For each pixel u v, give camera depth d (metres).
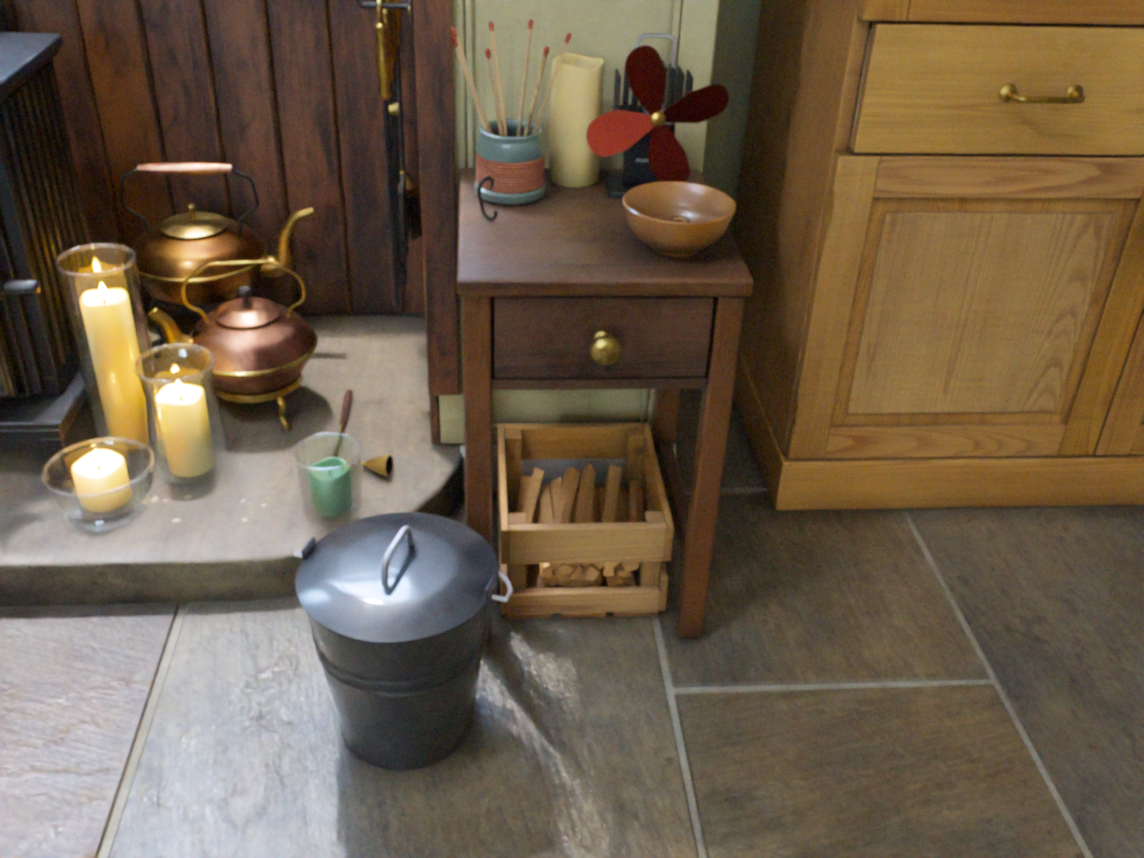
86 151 1.880
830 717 1.377
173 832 1.205
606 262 1.224
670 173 1.357
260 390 1.694
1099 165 1.469
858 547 1.661
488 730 1.339
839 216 1.479
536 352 1.237
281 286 2.035
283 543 1.509
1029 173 1.467
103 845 1.193
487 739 1.327
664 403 1.639
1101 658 1.482
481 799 1.255
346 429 1.750
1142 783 1.310
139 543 1.499
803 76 1.580
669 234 1.199
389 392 1.848
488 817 1.235
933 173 1.457
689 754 1.320
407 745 1.254
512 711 1.366
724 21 1.846
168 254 1.761
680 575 1.592
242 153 1.901
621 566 1.531
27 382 1.581
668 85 1.360
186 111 1.857
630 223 1.231
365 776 1.276
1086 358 1.635
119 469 1.510
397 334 2.019
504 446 1.583
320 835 1.208
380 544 1.245
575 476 1.618
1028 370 1.635
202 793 1.249
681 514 1.521
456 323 1.590
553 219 1.321
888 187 1.463
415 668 1.174
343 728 1.284
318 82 1.847
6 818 1.213
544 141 1.485
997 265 1.539
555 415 1.715
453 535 1.273
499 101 1.452
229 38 1.800
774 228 1.741
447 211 1.500
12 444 1.557
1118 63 1.398
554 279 1.185
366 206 1.966
